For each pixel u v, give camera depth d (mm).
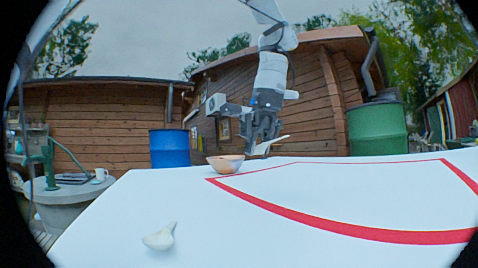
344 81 1579
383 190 251
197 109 6013
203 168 926
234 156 856
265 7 238
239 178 621
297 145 2204
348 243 121
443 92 2071
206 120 5254
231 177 646
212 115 4227
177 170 833
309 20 11197
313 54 1901
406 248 58
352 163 660
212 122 4790
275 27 271
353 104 1511
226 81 4078
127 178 513
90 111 1510
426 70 5410
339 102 1472
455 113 1636
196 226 211
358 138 966
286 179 546
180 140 1692
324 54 1553
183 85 2262
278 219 237
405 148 719
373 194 250
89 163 1404
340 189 343
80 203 478
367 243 106
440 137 2779
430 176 197
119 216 181
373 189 278
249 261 121
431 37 2953
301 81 2123
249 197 376
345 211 216
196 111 6092
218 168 691
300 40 1485
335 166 664
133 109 2062
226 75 4098
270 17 246
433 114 3216
